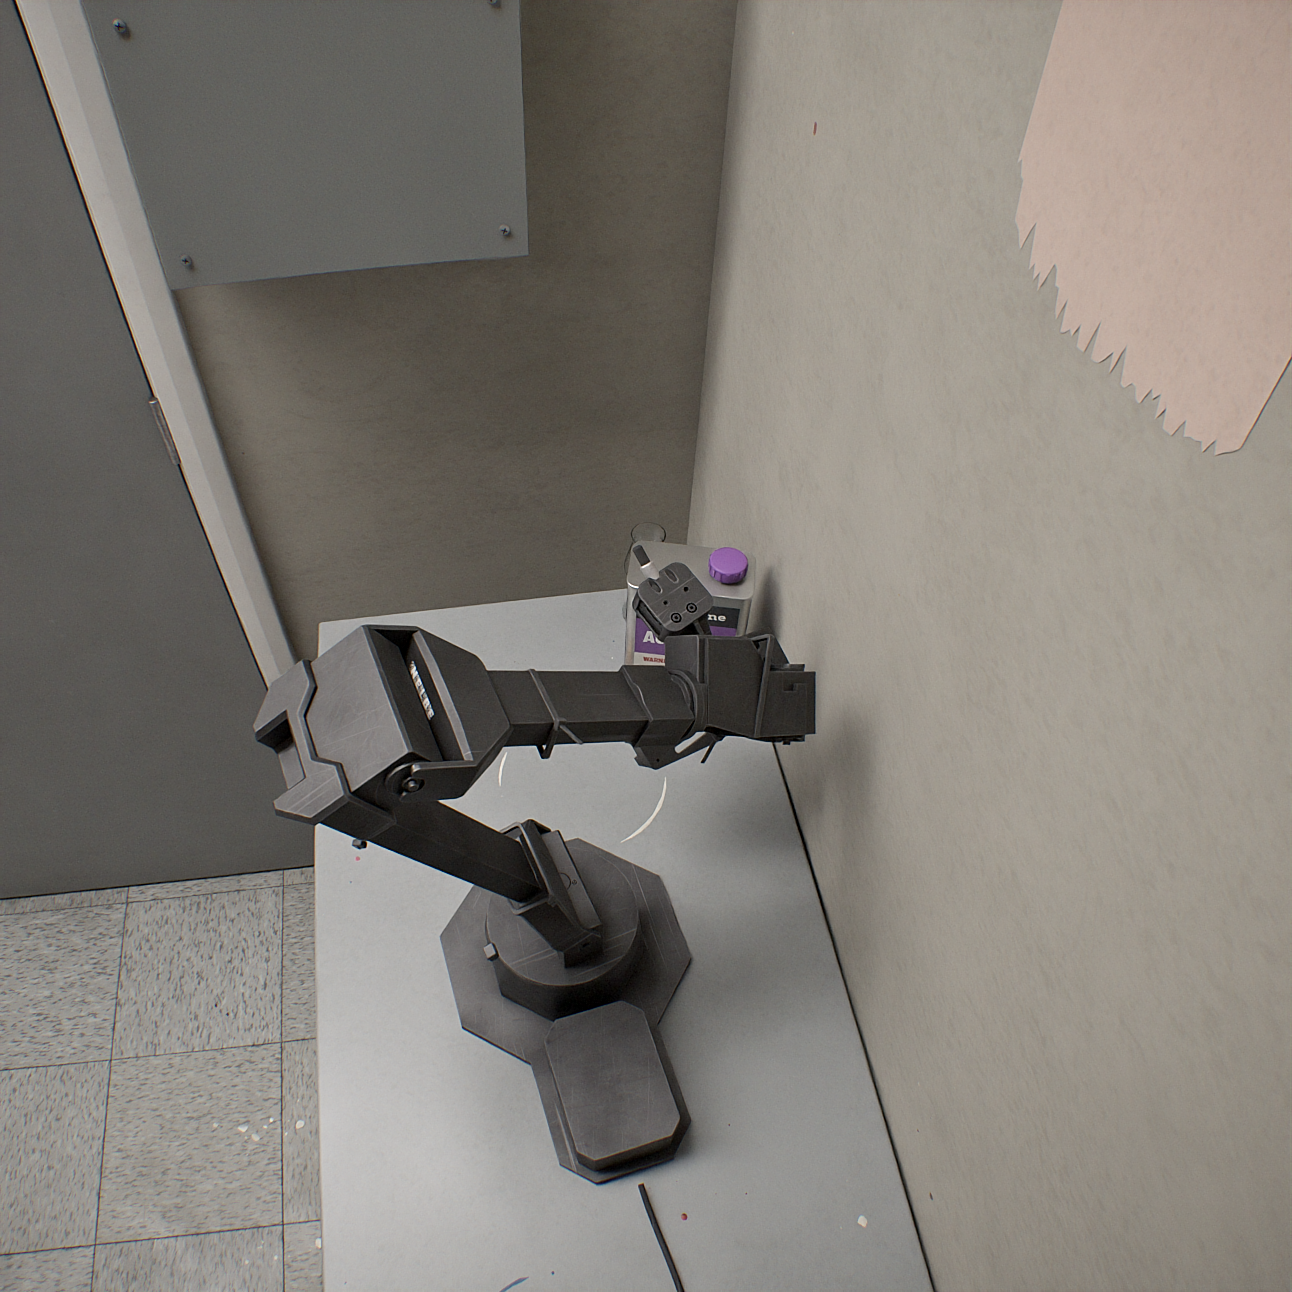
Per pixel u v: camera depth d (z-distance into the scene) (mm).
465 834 655
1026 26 425
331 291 993
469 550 1314
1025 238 458
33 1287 1382
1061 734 486
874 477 691
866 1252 723
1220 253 332
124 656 1346
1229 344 335
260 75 735
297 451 1139
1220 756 368
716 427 1130
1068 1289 511
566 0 817
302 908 1825
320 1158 752
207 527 1185
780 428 892
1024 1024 548
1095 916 467
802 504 857
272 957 1760
